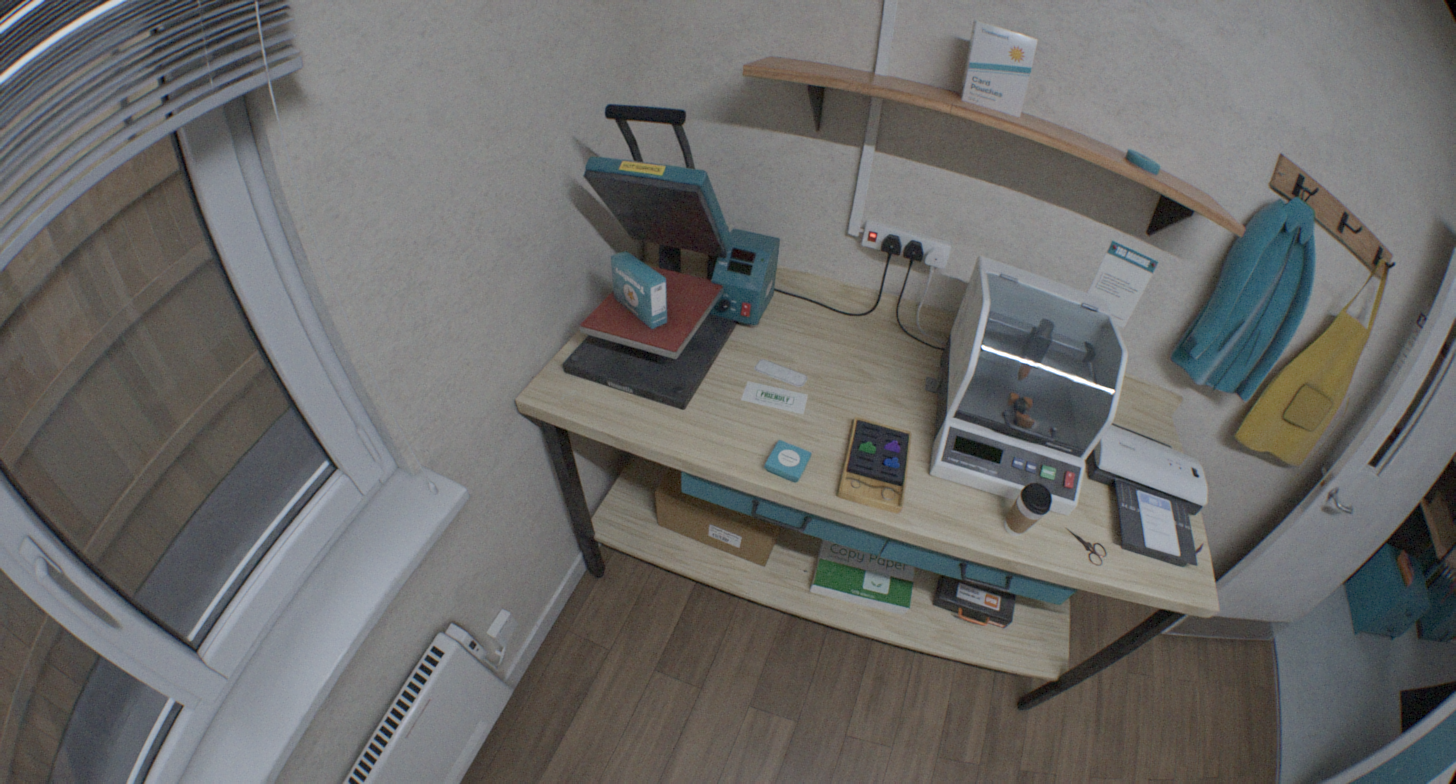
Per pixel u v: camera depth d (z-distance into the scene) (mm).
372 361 698
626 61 1072
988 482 910
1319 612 1254
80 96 130
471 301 887
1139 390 1118
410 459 834
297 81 410
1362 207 444
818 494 930
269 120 398
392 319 715
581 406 1070
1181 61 602
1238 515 1174
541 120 890
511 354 1055
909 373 1181
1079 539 839
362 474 751
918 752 1281
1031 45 694
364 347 675
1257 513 1124
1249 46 468
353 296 627
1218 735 1047
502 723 1319
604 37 957
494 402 1043
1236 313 800
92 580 263
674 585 1719
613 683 1454
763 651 1553
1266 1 362
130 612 319
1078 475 867
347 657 606
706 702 1424
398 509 798
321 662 578
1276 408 853
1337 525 782
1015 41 703
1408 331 444
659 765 1271
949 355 1098
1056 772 1151
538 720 1342
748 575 1487
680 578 1739
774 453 965
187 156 331
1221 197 727
